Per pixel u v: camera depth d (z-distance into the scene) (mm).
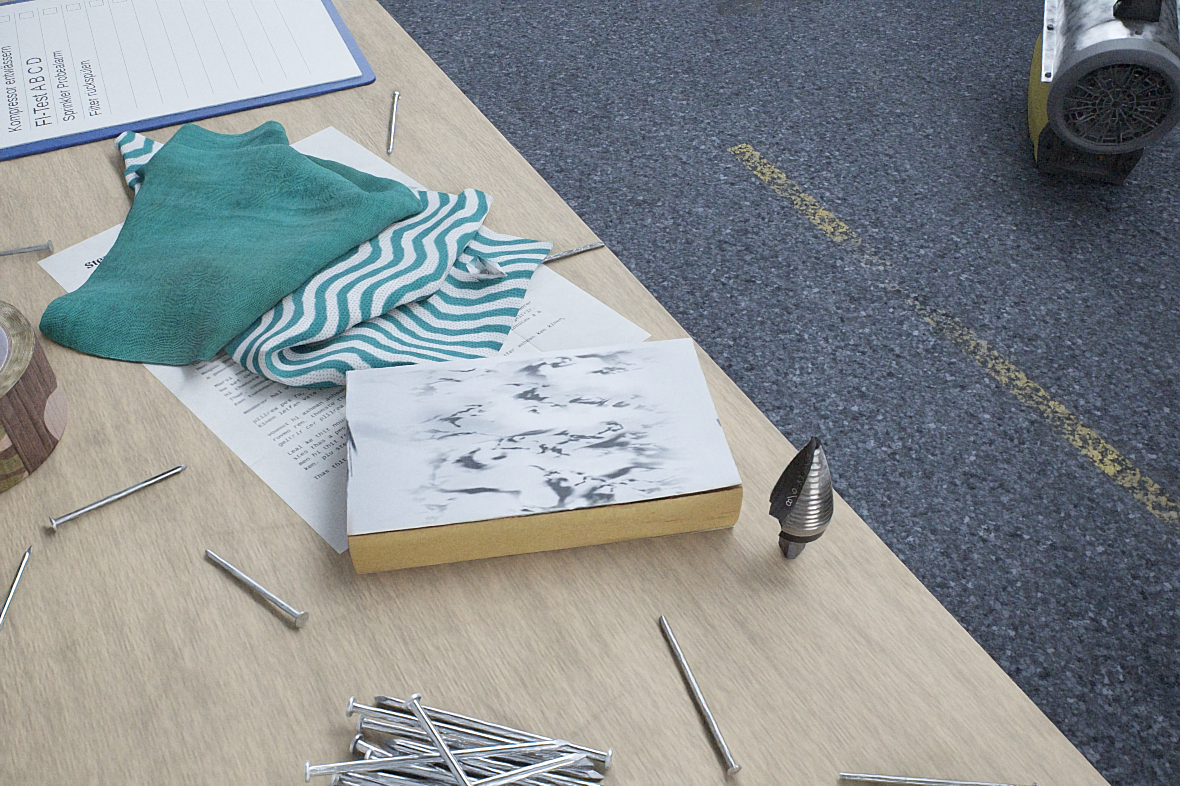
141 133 753
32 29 845
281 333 582
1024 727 451
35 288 639
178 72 802
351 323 598
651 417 532
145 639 477
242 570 502
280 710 454
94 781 432
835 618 487
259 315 601
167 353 597
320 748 443
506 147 745
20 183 711
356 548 483
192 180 685
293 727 449
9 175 718
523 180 718
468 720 446
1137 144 2119
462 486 500
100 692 459
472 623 484
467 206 681
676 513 501
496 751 428
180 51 823
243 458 549
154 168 688
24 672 465
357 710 442
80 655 471
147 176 687
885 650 476
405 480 502
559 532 497
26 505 528
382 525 484
